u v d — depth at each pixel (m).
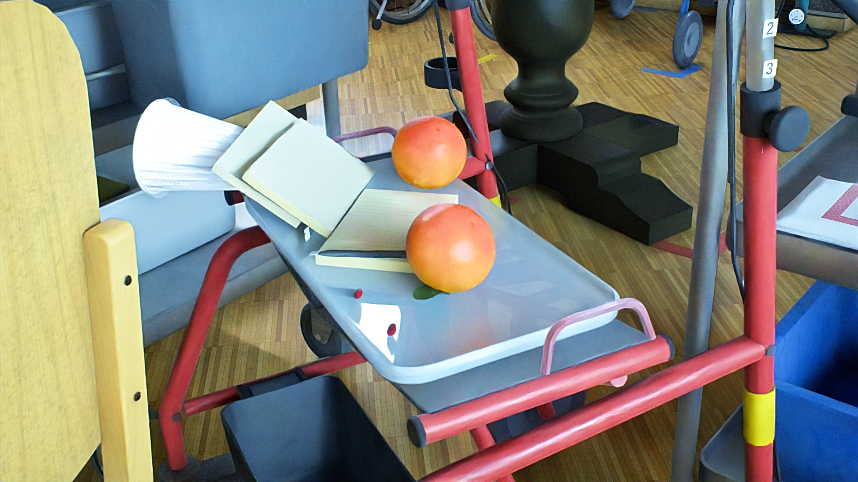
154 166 1.018
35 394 0.612
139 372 0.697
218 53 1.093
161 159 1.015
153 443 1.575
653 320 1.856
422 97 3.112
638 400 0.765
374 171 1.068
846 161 1.093
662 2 4.027
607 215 2.210
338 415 1.186
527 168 2.353
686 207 2.171
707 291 0.972
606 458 1.501
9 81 0.516
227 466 1.210
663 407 1.611
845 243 0.907
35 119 0.548
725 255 2.080
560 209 2.318
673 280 1.991
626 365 0.743
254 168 0.942
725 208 2.290
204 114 1.110
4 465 0.597
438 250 0.794
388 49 3.636
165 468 1.183
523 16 2.190
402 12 3.986
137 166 1.020
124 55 1.145
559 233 2.203
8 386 0.580
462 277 0.803
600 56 3.452
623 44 3.580
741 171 2.483
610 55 3.459
